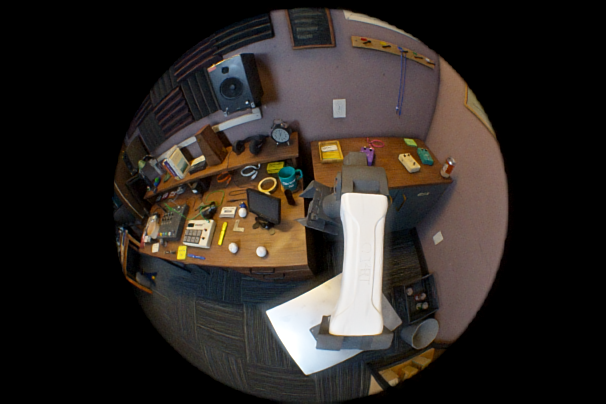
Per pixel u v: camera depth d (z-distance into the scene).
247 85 0.421
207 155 0.707
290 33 0.353
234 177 0.901
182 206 0.765
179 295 1.112
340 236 1.083
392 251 1.236
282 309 0.532
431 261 0.948
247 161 0.735
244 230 0.679
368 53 0.448
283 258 0.589
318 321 0.492
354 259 0.168
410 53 0.360
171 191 0.963
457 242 0.655
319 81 0.608
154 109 0.430
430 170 0.685
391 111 0.735
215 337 0.881
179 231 0.684
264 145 0.798
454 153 0.611
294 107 0.728
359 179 0.210
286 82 0.601
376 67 0.513
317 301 0.541
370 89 0.633
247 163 0.729
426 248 1.037
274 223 0.679
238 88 0.431
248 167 0.932
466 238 0.567
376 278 0.155
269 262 0.584
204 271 1.201
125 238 0.784
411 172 0.688
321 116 0.785
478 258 0.427
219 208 0.774
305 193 0.427
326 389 0.549
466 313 0.357
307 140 0.918
